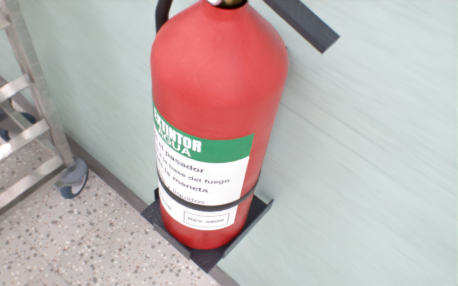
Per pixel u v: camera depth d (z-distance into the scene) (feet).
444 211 1.726
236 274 3.781
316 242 2.538
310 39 1.194
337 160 1.974
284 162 2.266
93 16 2.705
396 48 1.436
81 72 3.383
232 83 1.391
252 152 1.716
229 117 1.463
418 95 1.487
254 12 1.421
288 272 3.044
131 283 4.087
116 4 2.439
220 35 1.357
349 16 1.482
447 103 1.432
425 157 1.627
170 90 1.448
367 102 1.655
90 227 4.381
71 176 3.995
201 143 1.585
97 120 3.796
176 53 1.416
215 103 1.412
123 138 3.634
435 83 1.417
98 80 3.254
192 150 1.637
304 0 1.567
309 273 2.837
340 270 2.547
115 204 4.550
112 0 2.442
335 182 2.080
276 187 2.469
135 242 4.325
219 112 1.438
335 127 1.854
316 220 2.395
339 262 2.500
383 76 1.536
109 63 2.953
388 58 1.479
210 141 1.568
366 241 2.200
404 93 1.520
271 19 1.728
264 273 3.346
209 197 1.904
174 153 1.720
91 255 4.214
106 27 2.678
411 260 2.050
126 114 3.286
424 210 1.796
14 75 4.703
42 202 4.500
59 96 4.102
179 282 4.127
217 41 1.361
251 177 1.918
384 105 1.610
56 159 3.897
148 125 3.137
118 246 4.287
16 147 3.339
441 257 1.898
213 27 1.356
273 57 1.455
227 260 3.721
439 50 1.341
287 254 2.885
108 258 4.210
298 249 2.739
